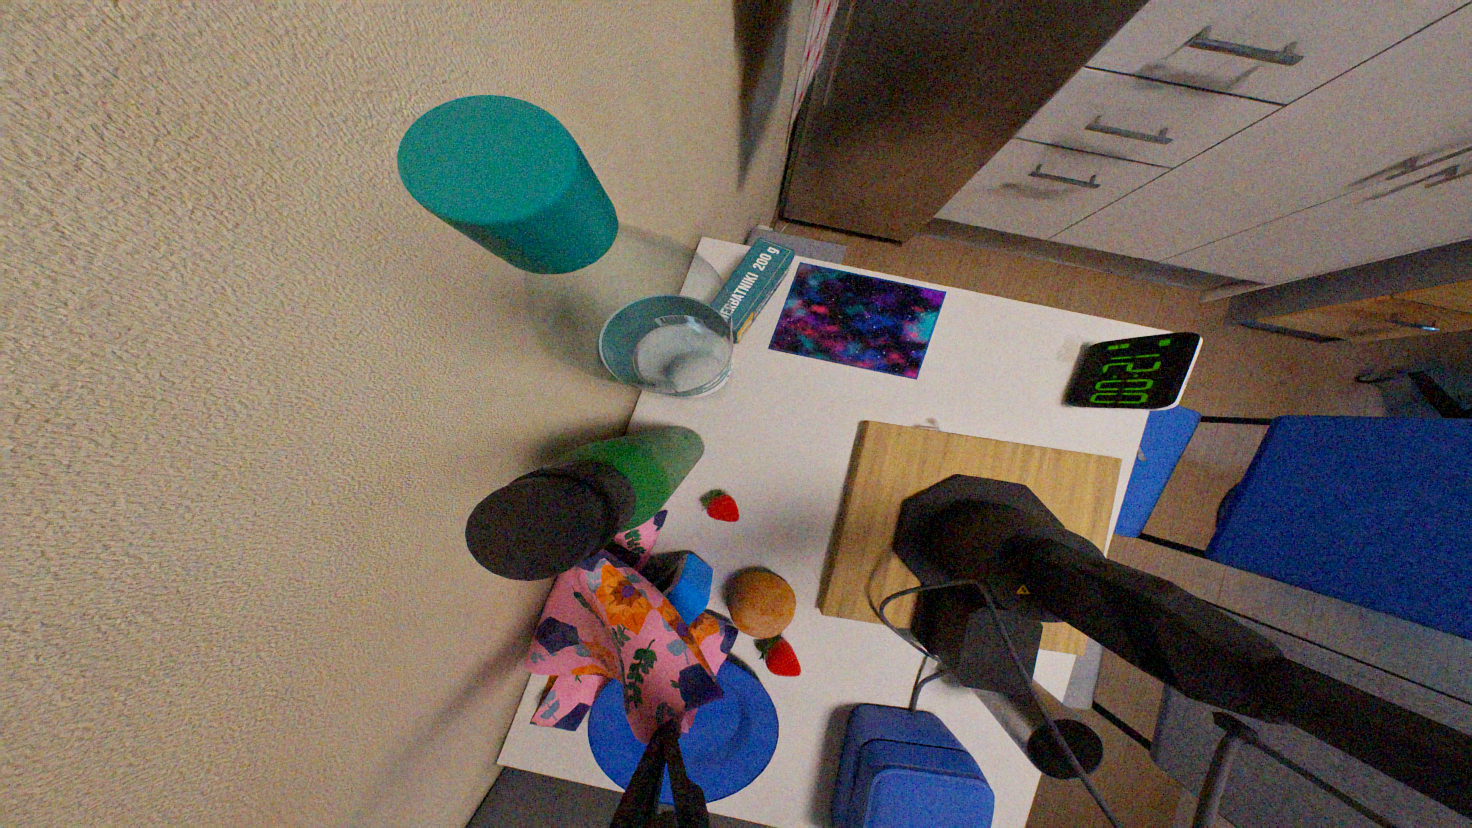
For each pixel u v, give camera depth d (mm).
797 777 345
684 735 342
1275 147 620
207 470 76
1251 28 477
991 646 284
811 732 347
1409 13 434
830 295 374
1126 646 203
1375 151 593
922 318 372
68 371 56
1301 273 908
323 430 95
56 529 60
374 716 155
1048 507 344
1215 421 622
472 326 130
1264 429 1102
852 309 373
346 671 131
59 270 53
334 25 70
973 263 1136
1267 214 756
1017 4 485
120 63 52
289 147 71
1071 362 370
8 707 62
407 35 82
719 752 338
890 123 703
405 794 204
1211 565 1076
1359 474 450
